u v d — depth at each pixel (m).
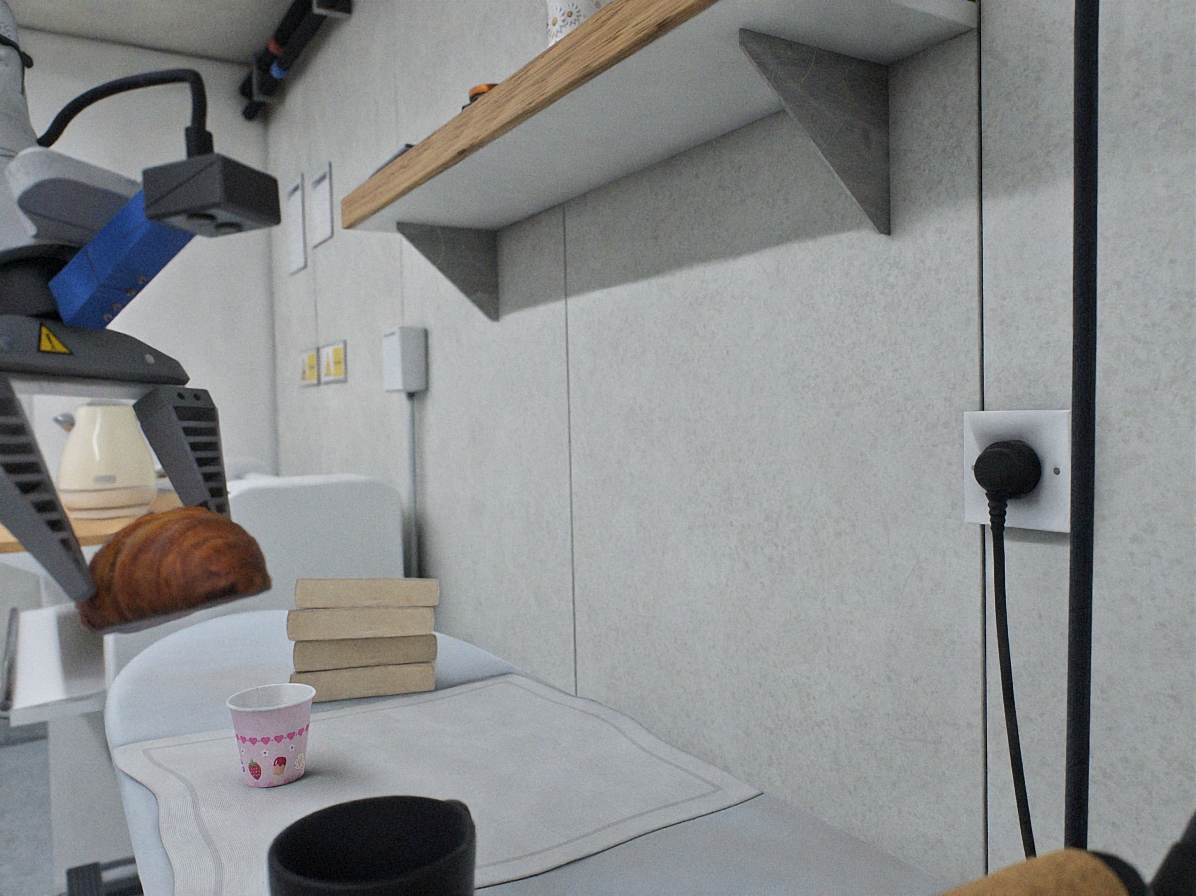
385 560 1.555
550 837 0.596
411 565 1.615
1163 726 0.564
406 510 1.703
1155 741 0.568
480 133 0.891
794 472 0.829
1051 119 0.609
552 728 0.803
